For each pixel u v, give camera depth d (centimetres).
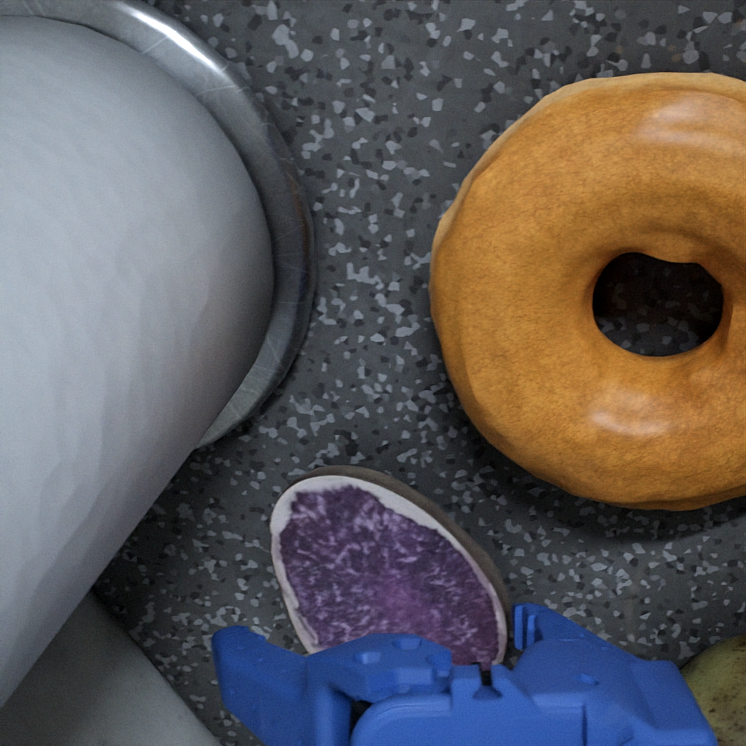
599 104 24.8
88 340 20.7
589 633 27.9
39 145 22.2
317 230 30.3
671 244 25.7
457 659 32.9
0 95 22.8
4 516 17.9
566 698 21.3
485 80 27.8
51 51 25.6
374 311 31.1
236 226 27.3
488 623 32.2
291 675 25.7
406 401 32.2
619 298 29.8
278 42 28.3
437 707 21.2
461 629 32.4
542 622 28.7
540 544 33.6
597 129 24.8
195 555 36.0
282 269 30.0
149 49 28.0
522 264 25.9
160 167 25.0
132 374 22.0
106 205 22.7
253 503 34.7
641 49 26.9
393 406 32.4
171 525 35.6
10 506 18.0
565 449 27.9
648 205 24.9
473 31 27.4
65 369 19.9
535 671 22.2
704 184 24.4
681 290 29.4
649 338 30.1
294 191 29.1
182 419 24.8
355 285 30.9
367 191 29.6
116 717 36.5
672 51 26.8
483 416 28.2
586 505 32.7
